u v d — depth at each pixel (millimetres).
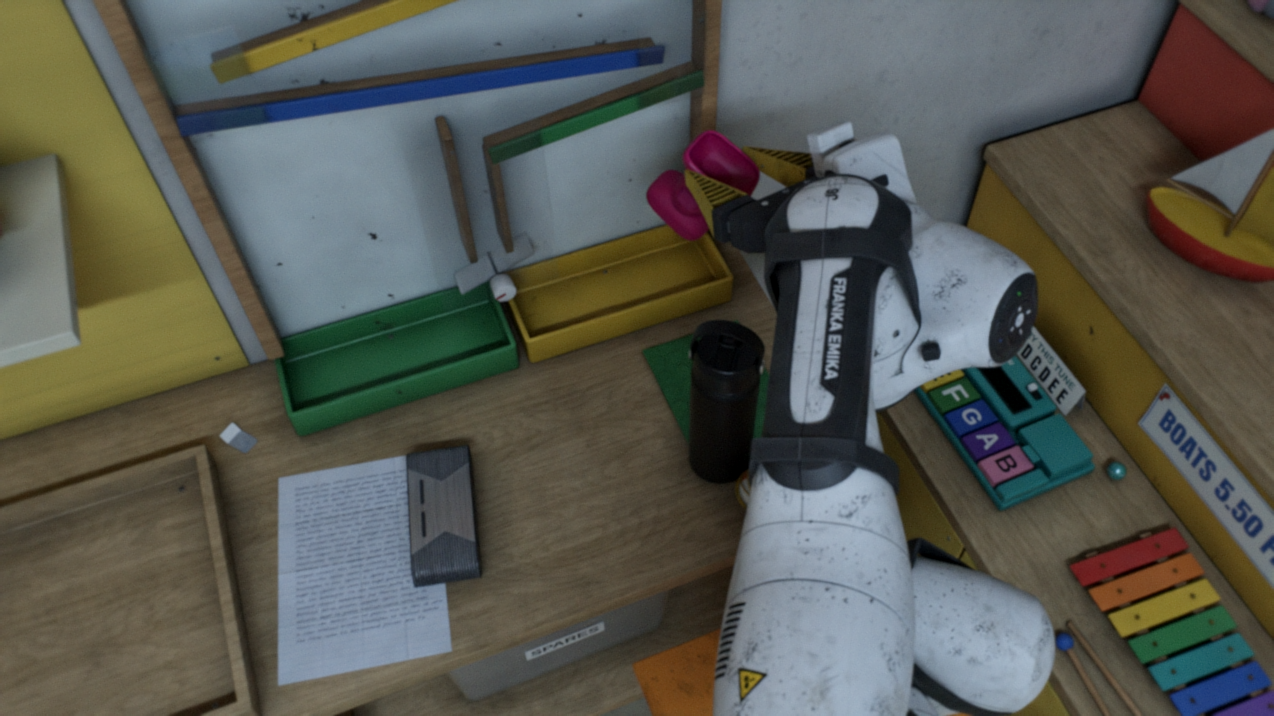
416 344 1373
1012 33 1441
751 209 927
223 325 1293
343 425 1308
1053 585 1361
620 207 1387
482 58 1136
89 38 977
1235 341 1339
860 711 548
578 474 1265
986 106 1536
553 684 1585
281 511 1238
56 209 997
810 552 603
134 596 1166
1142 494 1439
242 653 1099
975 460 1442
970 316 768
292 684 1117
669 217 1130
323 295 1306
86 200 1095
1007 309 763
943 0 1347
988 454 1441
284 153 1132
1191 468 1360
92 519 1222
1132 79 1619
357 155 1169
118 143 1060
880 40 1358
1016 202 1545
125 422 1312
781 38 1293
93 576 1180
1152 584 1338
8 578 1179
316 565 1197
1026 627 831
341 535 1219
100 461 1279
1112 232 1450
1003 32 1433
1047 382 1533
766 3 1244
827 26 1306
